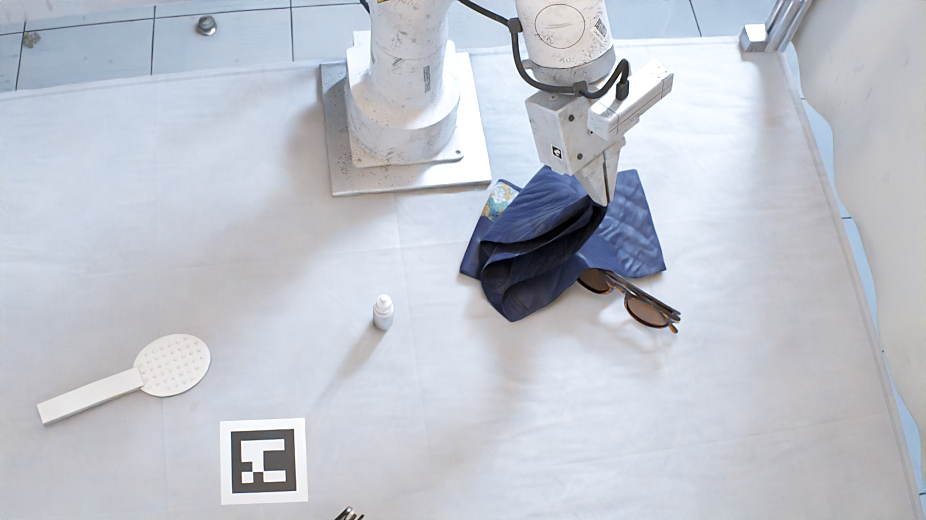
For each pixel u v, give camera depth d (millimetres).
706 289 1156
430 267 1138
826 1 1218
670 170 1221
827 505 1055
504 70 1263
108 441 1020
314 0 2192
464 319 1115
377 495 1024
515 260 1125
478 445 1056
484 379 1087
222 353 1074
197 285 1105
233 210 1148
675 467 1062
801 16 1247
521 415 1074
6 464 997
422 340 1101
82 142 1169
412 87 1081
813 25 1262
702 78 1286
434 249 1148
